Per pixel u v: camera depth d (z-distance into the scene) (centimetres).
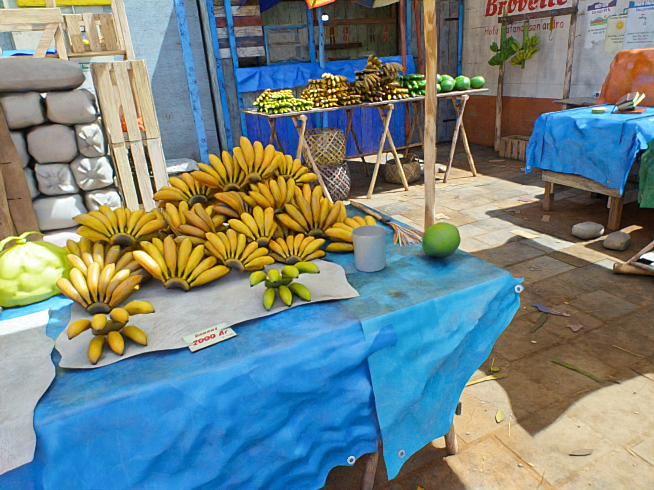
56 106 271.4
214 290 135.6
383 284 131.6
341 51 766.8
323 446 119.0
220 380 101.2
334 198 460.1
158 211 163.2
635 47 467.5
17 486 87.3
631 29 467.2
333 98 431.1
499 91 613.7
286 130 608.8
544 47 559.4
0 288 131.0
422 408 122.7
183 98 578.9
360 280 135.1
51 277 136.5
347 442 118.8
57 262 138.6
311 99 433.8
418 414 123.2
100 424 92.9
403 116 678.8
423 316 121.3
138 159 301.9
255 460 109.9
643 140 315.3
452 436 163.9
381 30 785.8
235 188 160.2
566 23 527.7
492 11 616.5
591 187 355.9
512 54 578.6
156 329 117.4
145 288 140.1
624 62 392.8
